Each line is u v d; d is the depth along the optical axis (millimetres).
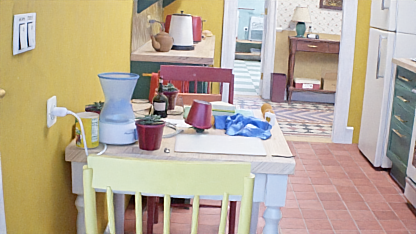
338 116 4862
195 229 1282
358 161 4366
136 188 1233
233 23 4693
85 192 1246
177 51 3216
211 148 1752
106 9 2254
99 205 2357
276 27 6688
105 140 1732
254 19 10547
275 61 6797
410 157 3364
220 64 4797
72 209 1865
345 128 4875
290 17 6665
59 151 1670
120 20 2615
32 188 1405
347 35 4688
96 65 2148
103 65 2288
